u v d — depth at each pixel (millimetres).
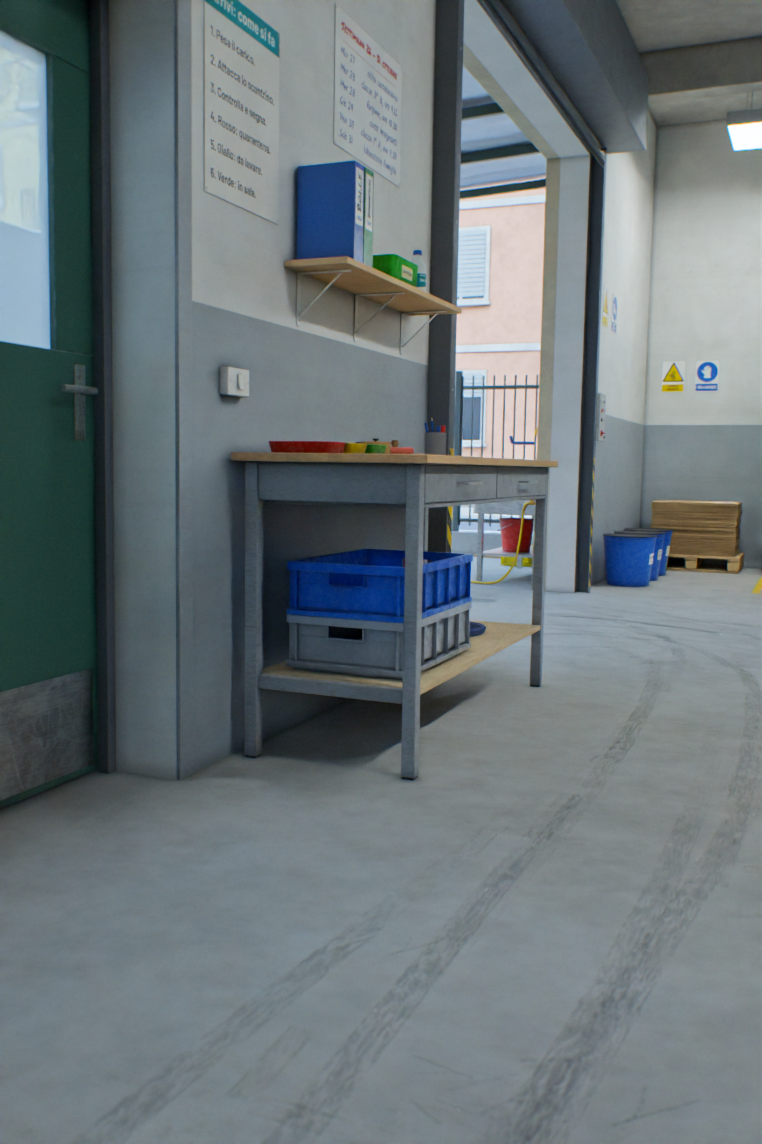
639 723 3619
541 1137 1365
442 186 4410
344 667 3097
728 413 9584
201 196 2837
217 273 2932
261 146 3107
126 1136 1354
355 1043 1581
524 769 3041
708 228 9509
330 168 3257
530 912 2059
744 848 2429
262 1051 1555
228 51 2913
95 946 1884
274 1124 1383
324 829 2511
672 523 9244
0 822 2523
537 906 2088
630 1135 1372
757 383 9464
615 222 8095
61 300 2697
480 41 5277
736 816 2655
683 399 9727
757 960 1871
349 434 3799
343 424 3748
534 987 1761
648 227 9508
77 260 2745
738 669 4644
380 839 2449
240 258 3040
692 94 7868
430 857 2341
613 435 8504
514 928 1986
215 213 2905
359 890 2152
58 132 2652
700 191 9508
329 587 3108
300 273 3360
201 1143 1342
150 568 2855
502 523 8191
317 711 3682
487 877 2232
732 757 3205
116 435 2860
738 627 5910
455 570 3407
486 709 3792
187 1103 1426
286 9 3206
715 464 9666
